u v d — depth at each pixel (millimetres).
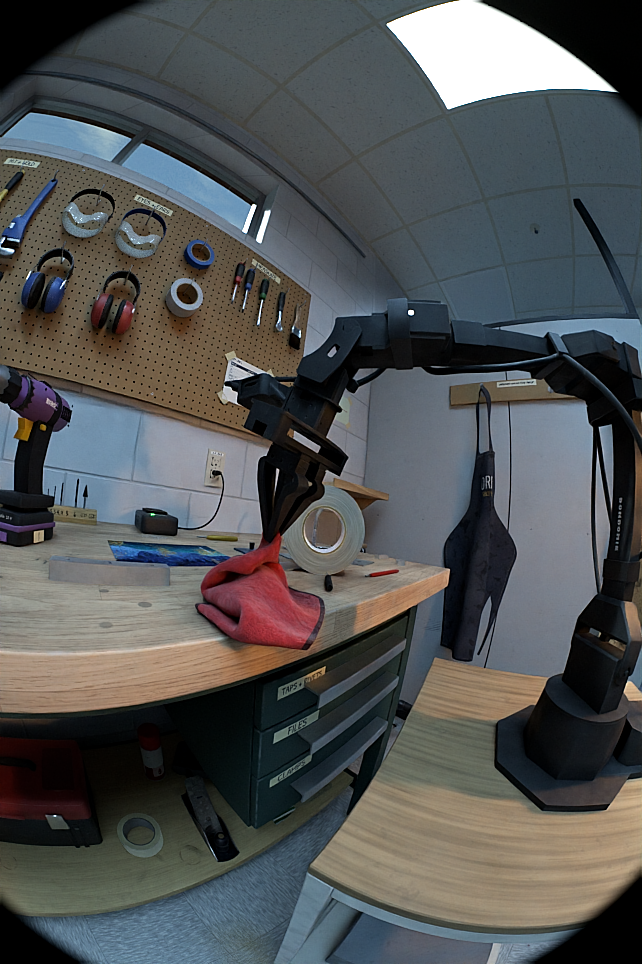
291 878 373
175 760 572
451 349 230
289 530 482
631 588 149
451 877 75
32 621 124
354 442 1523
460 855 93
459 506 1194
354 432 1520
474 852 91
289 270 1113
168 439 799
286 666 345
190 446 856
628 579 151
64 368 523
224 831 396
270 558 272
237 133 758
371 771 611
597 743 109
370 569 582
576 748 124
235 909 242
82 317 533
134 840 283
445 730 266
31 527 274
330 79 467
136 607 210
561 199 649
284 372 1098
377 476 1538
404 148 817
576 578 766
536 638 847
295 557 479
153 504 774
